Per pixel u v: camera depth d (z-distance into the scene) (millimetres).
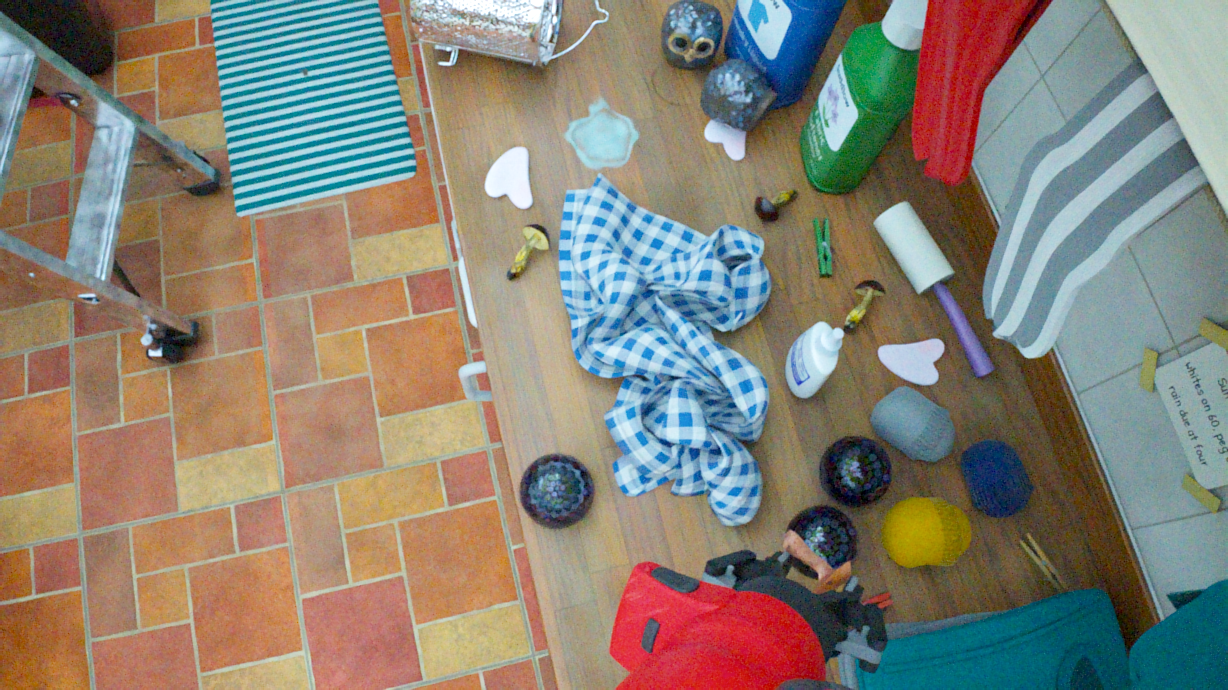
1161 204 380
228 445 1653
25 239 1763
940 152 560
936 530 760
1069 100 744
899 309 902
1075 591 767
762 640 401
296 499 1630
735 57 969
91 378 1669
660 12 1019
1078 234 444
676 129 956
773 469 821
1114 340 751
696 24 920
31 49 1328
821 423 844
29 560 1521
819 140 896
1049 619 740
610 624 751
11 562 1515
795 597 476
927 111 566
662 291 811
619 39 996
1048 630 734
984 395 875
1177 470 700
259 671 1504
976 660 719
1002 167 864
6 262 1287
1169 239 662
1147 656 445
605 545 777
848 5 1059
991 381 882
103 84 1931
